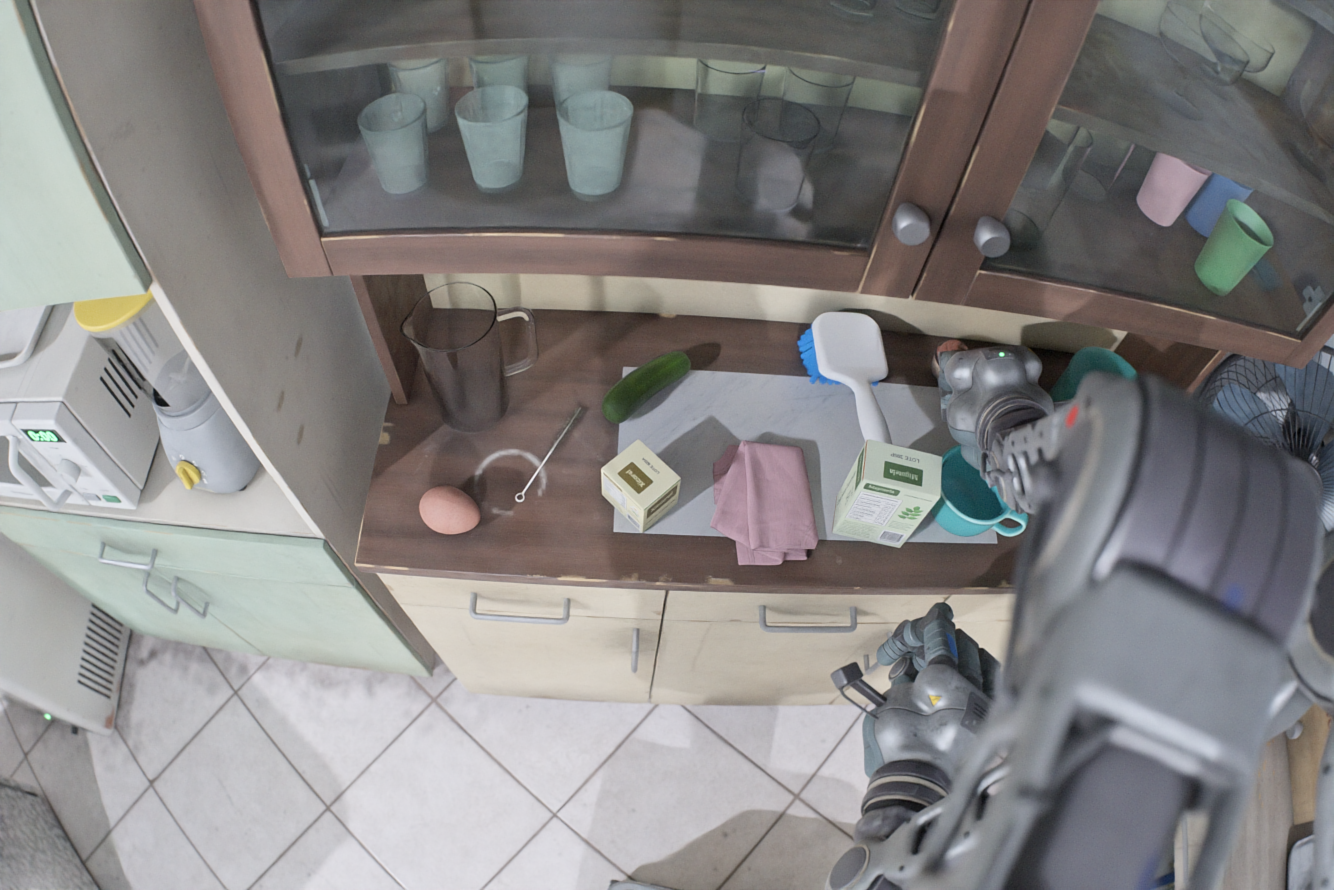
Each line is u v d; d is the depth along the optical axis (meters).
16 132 0.331
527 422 1.044
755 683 1.435
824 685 1.459
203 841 1.421
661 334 1.132
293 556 0.999
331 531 0.999
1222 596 0.197
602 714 1.697
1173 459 0.207
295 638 1.389
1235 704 0.180
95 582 1.202
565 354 1.102
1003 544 1.007
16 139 0.337
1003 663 0.232
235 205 0.641
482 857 1.511
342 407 1.023
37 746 1.430
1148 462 0.209
